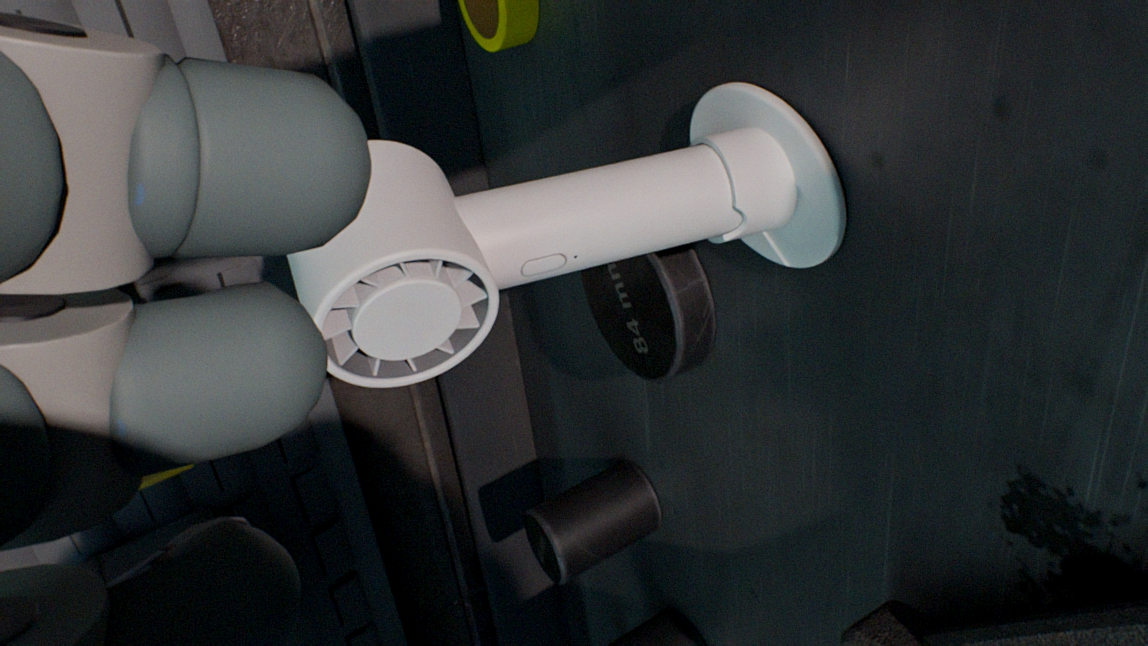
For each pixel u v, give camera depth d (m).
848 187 0.302
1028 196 0.246
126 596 0.118
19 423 0.099
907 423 0.318
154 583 0.121
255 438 0.126
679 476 0.489
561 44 0.434
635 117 0.399
